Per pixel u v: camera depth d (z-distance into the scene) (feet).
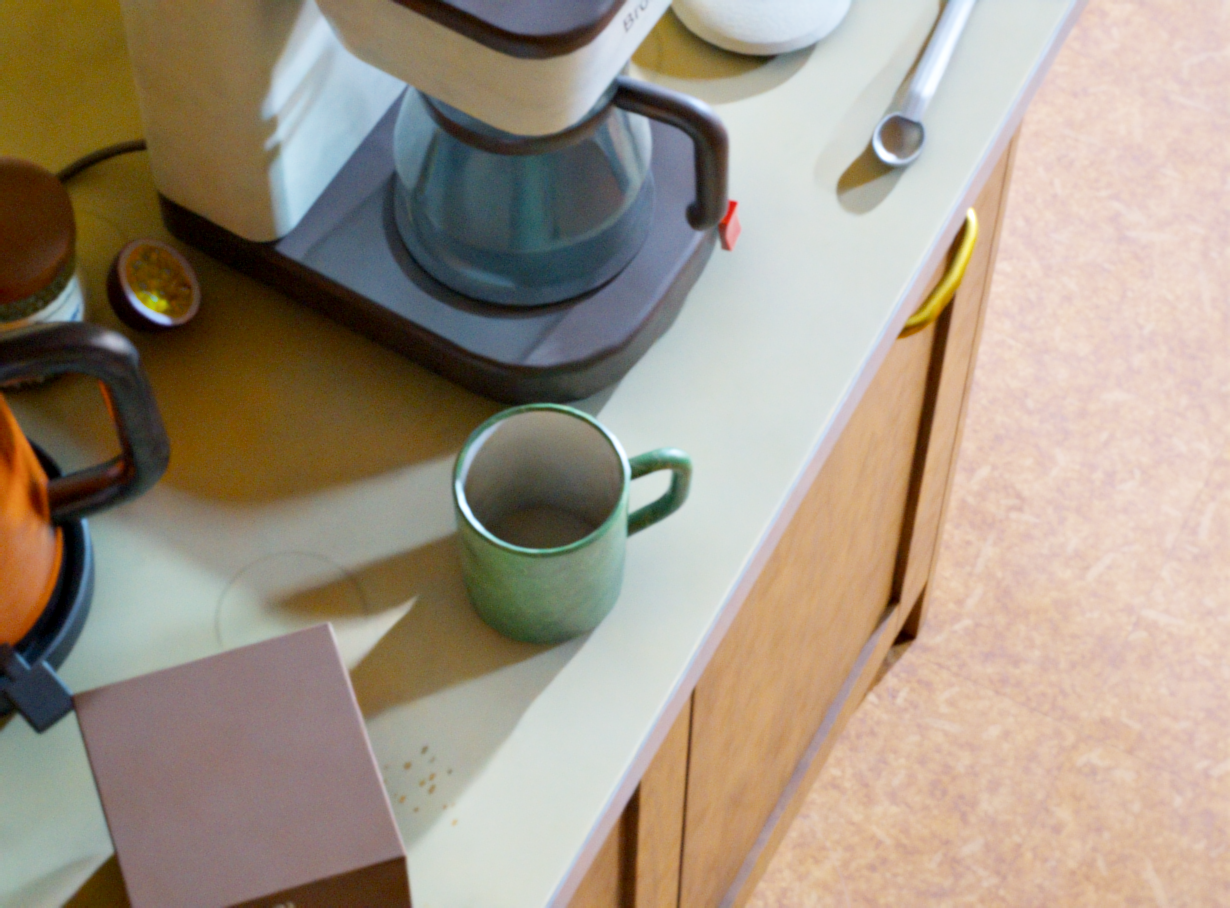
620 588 5.160
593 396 5.377
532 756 5.045
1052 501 8.690
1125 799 8.249
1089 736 8.339
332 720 4.489
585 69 4.611
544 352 5.256
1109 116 9.339
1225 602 8.541
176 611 5.164
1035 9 5.801
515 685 5.107
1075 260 9.083
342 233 5.368
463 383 5.322
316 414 5.352
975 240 5.818
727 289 5.487
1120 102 9.365
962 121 5.671
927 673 8.426
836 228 5.553
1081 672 8.432
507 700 5.094
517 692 5.101
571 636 5.126
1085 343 8.944
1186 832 8.204
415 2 4.503
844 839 8.186
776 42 5.704
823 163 5.621
